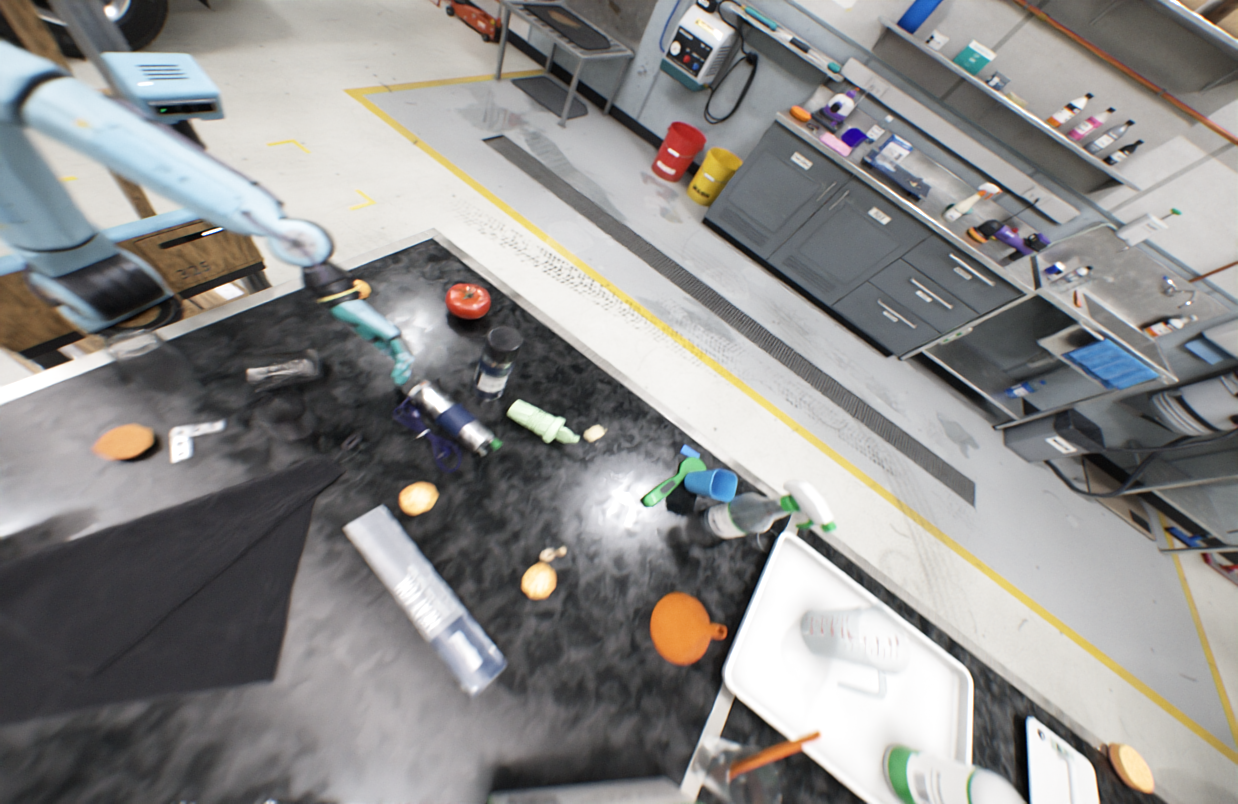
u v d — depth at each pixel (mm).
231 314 764
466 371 870
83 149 460
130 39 1978
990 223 2293
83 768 450
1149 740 1989
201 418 660
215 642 532
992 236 2530
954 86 2383
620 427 929
